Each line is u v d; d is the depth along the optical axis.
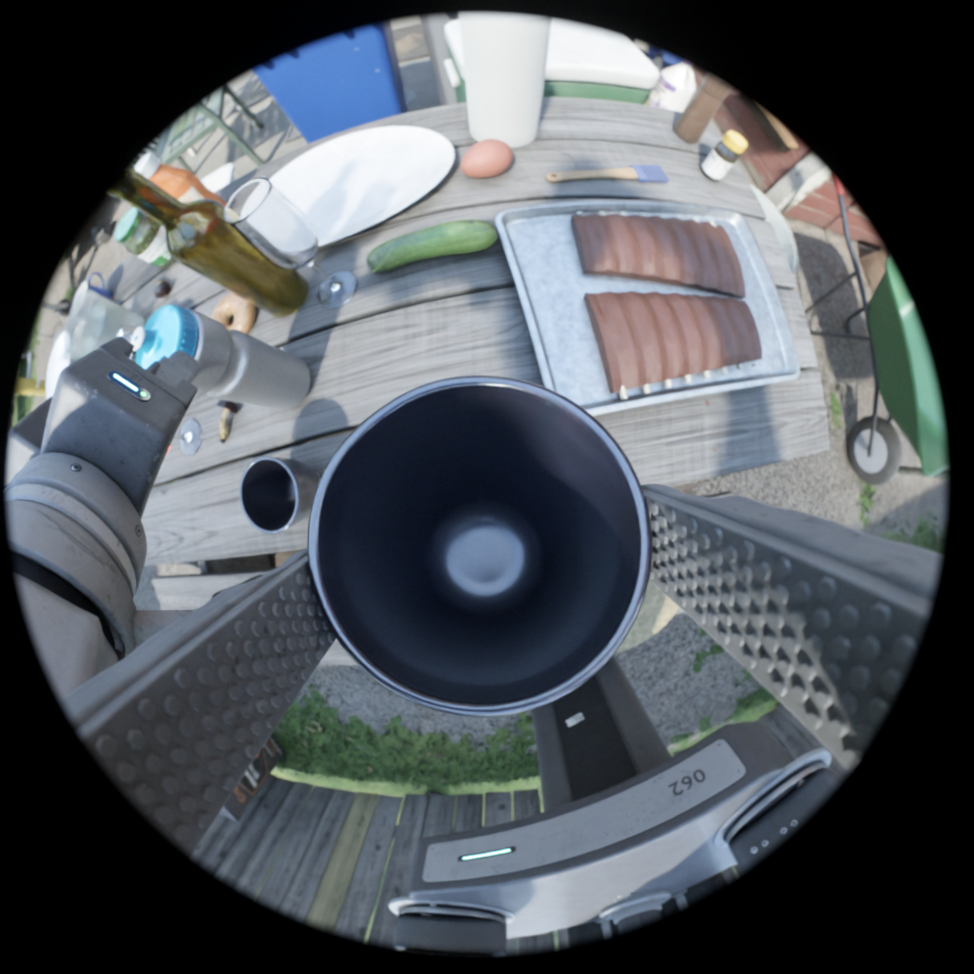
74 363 0.051
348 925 0.494
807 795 0.125
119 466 0.071
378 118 0.744
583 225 0.349
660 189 0.356
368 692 1.266
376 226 0.389
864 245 0.909
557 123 0.350
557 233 0.372
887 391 0.664
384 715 1.272
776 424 0.384
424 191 0.351
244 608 0.052
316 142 0.367
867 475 0.934
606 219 0.345
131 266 0.399
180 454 0.427
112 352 0.070
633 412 0.395
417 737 1.285
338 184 0.371
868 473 0.926
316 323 0.400
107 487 0.067
